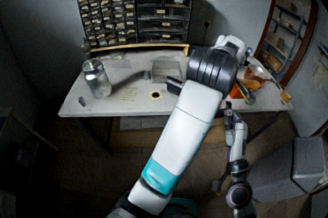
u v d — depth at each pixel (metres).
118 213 0.128
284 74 1.320
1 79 0.537
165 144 0.175
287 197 0.370
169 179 0.165
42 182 0.810
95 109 0.481
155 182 0.172
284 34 1.009
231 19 0.703
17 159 0.582
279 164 0.524
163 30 0.630
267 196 0.564
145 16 0.576
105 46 0.678
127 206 0.174
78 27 0.738
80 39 0.834
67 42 0.824
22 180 0.603
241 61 0.218
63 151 1.075
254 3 0.503
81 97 0.474
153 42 0.680
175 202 0.669
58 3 0.496
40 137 0.804
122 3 0.460
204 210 0.766
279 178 0.441
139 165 1.040
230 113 0.245
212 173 0.969
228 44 0.207
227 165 0.242
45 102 1.444
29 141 0.896
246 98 0.169
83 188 0.868
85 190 0.859
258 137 1.155
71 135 1.202
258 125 1.261
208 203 0.801
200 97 0.152
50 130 1.225
